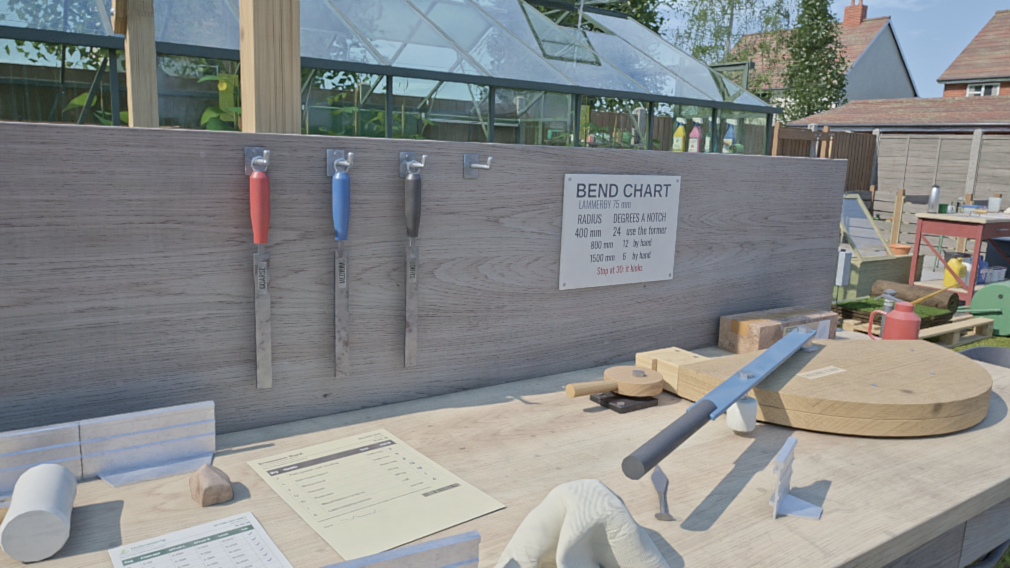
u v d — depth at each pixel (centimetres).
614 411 122.0
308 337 111.3
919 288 576.2
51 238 90.0
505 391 130.2
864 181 1233.1
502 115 786.2
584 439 109.8
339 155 108.9
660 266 152.1
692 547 80.5
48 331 91.5
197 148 97.8
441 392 126.9
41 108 561.2
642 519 86.3
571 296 140.1
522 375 136.6
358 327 115.8
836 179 183.9
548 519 72.1
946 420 115.4
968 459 107.8
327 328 112.8
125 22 205.2
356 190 111.7
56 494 75.9
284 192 105.4
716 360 133.0
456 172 121.1
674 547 80.4
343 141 109.2
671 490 94.1
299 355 111.0
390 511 85.6
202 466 87.8
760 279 173.1
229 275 103.0
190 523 81.4
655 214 148.6
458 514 85.3
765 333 157.1
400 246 117.5
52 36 276.0
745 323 158.7
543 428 113.5
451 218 122.0
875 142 1231.5
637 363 135.5
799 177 174.9
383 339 118.7
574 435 111.2
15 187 87.0
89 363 94.8
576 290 140.6
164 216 96.9
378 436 107.2
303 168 106.4
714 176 157.6
